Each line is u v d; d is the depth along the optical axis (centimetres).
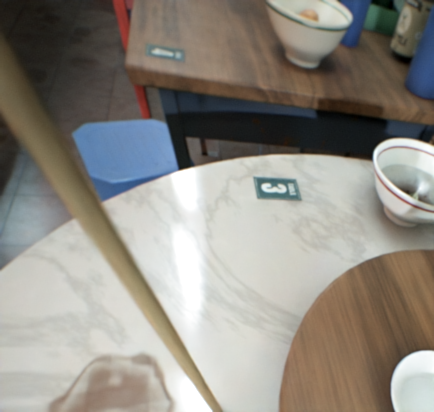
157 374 21.8
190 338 23.7
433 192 37.7
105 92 156.7
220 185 33.1
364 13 57.6
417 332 23.2
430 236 37.0
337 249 32.3
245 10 59.1
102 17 193.9
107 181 69.1
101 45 177.6
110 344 22.1
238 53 49.5
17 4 178.8
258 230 31.0
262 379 23.4
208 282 26.6
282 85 47.5
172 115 49.9
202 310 25.1
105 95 155.4
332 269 30.7
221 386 22.4
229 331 24.8
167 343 8.8
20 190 115.3
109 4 204.7
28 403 19.2
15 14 173.2
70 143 133.3
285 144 59.0
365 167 41.3
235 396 22.3
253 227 31.1
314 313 21.9
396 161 36.6
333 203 36.0
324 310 22.2
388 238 35.1
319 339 20.9
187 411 21.0
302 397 18.6
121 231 27.2
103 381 20.7
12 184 115.8
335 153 177.4
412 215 32.2
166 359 22.5
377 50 64.7
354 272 24.8
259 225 31.4
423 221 33.1
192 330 24.1
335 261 31.4
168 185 31.3
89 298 23.4
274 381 23.5
